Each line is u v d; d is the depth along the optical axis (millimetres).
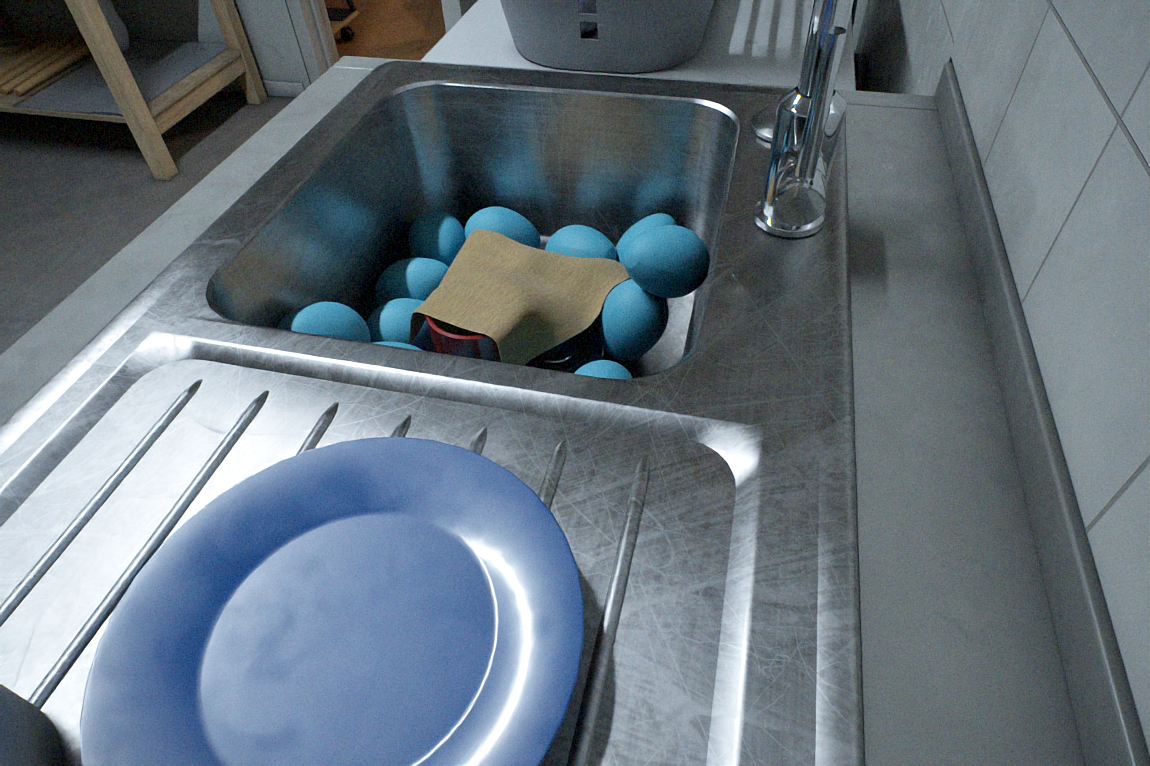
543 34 804
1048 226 377
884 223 511
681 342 665
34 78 2422
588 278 634
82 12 2003
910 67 794
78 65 2557
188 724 280
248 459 384
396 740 275
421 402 409
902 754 269
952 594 313
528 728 267
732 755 269
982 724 276
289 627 309
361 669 295
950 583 317
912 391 397
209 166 2437
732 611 313
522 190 758
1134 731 244
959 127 551
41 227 2206
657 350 659
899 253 486
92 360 433
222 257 505
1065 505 308
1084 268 331
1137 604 256
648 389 402
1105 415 295
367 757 271
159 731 275
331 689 289
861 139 596
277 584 323
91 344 442
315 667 296
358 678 292
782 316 441
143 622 303
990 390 396
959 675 289
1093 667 268
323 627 308
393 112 694
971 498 347
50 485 377
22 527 359
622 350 620
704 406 391
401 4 3496
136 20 2731
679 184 710
